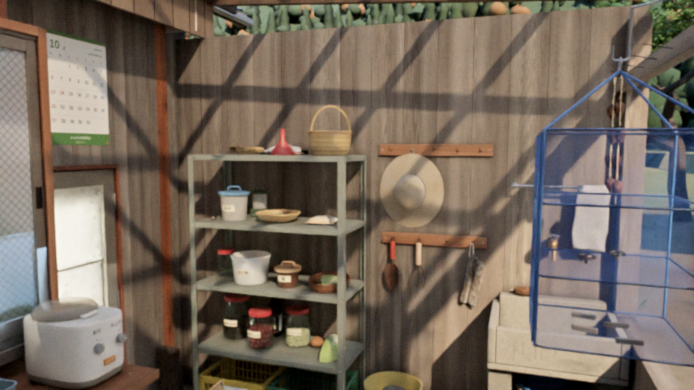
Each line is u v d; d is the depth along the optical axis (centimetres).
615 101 241.4
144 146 291.9
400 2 274.3
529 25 250.5
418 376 283.5
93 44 255.0
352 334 293.9
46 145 171.5
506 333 221.1
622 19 237.7
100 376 157.7
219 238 316.7
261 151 279.2
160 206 306.6
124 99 276.1
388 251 282.9
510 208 260.5
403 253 280.3
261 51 297.1
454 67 263.4
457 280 272.1
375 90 277.6
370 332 290.3
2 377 164.1
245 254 292.1
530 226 258.2
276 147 266.2
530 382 251.2
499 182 261.2
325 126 288.5
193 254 276.0
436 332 278.1
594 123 245.0
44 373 156.1
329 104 286.6
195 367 281.8
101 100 260.8
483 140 261.9
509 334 220.8
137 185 287.6
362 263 286.0
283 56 293.0
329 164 289.6
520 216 259.3
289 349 279.3
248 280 274.9
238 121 305.7
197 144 316.0
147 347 299.6
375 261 285.8
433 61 266.6
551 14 247.0
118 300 276.8
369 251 286.4
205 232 319.5
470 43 260.0
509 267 263.1
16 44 161.6
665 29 975.9
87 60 251.7
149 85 294.3
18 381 161.4
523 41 252.0
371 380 279.3
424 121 270.6
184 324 330.4
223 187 312.7
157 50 299.8
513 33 253.1
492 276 266.2
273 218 267.5
